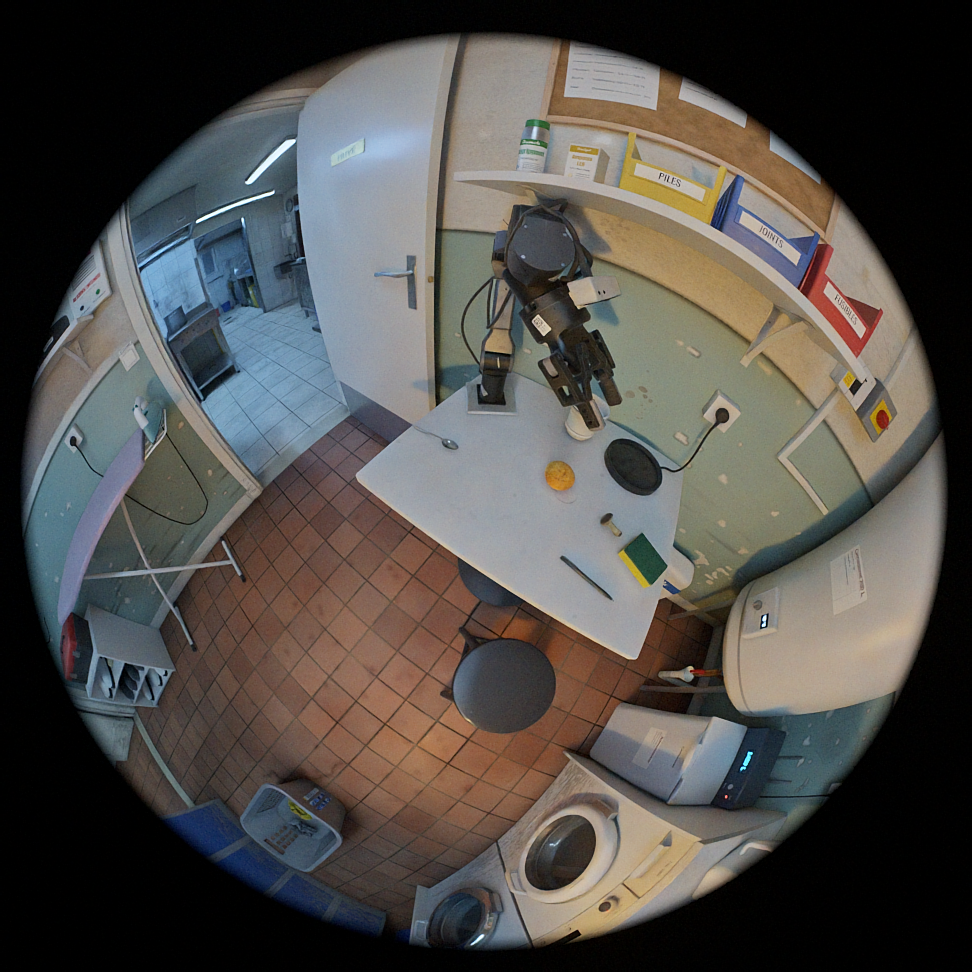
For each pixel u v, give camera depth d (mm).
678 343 474
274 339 2381
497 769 704
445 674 940
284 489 1312
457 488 566
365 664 914
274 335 2453
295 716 699
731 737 323
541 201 373
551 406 751
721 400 458
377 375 1121
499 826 504
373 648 959
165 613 695
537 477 603
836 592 195
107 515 220
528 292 234
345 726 735
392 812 504
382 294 732
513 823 516
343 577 1110
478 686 586
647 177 132
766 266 119
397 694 864
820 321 97
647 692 905
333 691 817
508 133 215
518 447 647
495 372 638
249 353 2212
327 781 537
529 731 818
